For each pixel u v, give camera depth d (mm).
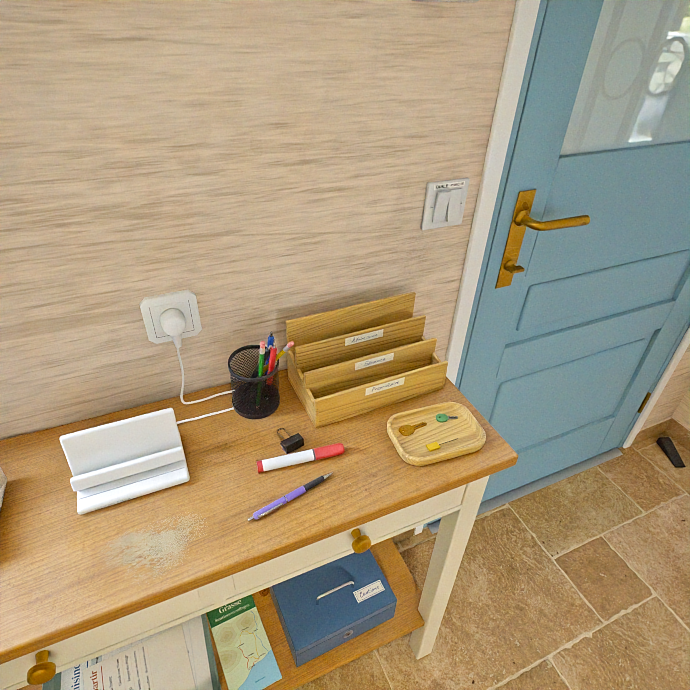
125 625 643
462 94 769
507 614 1372
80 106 576
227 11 582
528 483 1729
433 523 1590
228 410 834
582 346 1348
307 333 852
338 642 1099
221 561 622
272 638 1119
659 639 1332
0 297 659
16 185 594
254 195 723
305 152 718
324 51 651
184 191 679
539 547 1538
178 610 675
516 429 1474
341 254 847
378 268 898
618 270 1224
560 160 931
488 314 1103
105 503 671
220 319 820
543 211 992
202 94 621
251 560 630
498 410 1368
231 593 712
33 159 586
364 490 715
